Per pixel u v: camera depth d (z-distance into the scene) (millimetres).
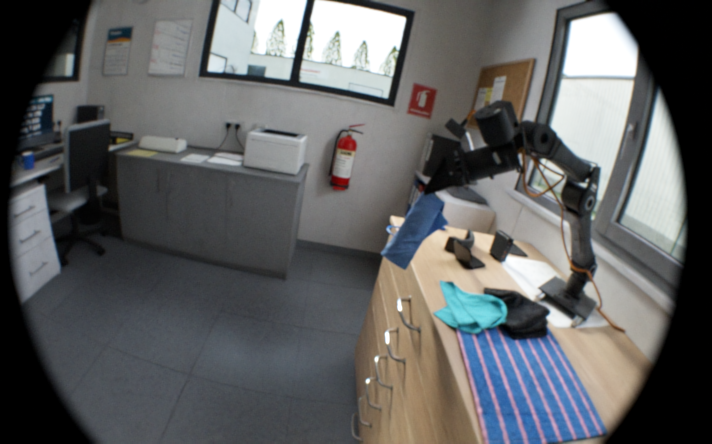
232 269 2029
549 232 1128
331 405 1200
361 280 2266
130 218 1831
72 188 1336
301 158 1946
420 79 2053
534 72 1308
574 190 586
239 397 1126
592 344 572
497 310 635
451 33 1905
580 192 568
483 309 642
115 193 2334
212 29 1879
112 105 2014
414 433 561
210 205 1811
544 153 494
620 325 661
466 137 539
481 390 425
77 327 1111
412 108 2137
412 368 680
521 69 1413
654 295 536
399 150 2267
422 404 570
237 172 1721
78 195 1514
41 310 1071
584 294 780
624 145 704
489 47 1841
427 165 2098
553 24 1106
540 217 1205
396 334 863
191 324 1447
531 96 1340
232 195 1789
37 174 1077
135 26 1762
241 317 1612
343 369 1423
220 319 1550
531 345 552
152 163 1686
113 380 956
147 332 1288
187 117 2113
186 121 2125
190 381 1120
